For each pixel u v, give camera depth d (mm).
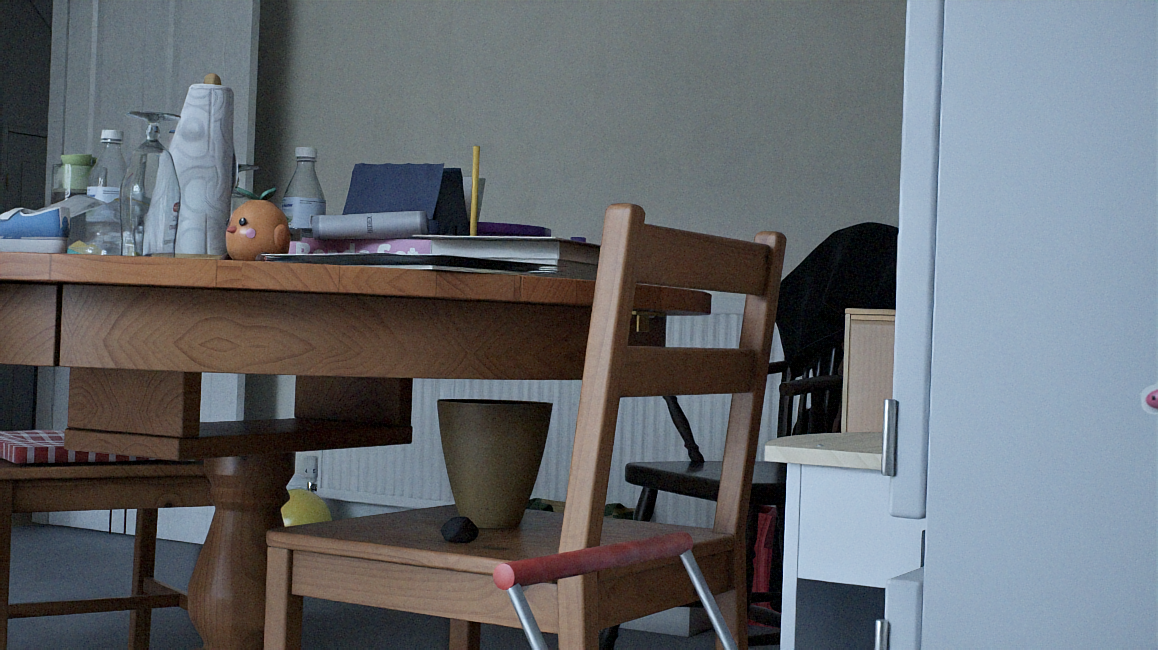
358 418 2351
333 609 3849
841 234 3152
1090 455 459
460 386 4556
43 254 1562
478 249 1929
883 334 1743
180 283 1558
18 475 2521
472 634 2222
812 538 1194
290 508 4559
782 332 3304
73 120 5132
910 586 487
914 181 490
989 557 473
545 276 1727
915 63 491
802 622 1212
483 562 1728
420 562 1770
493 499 1965
